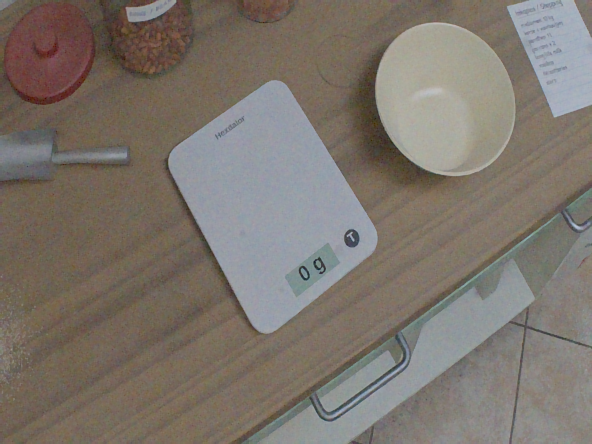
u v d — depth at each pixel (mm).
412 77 935
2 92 944
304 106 946
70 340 838
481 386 1758
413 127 933
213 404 820
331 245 865
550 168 927
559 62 981
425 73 939
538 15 1006
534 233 1057
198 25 983
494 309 1698
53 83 935
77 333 841
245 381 829
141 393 821
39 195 897
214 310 855
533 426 1727
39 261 868
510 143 937
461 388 1755
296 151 904
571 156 934
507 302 1704
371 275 874
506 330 1805
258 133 911
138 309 853
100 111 937
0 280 859
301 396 835
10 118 931
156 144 923
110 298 856
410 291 869
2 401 812
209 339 844
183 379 828
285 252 861
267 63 966
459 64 927
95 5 992
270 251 861
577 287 1846
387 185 913
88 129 928
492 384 1760
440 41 919
